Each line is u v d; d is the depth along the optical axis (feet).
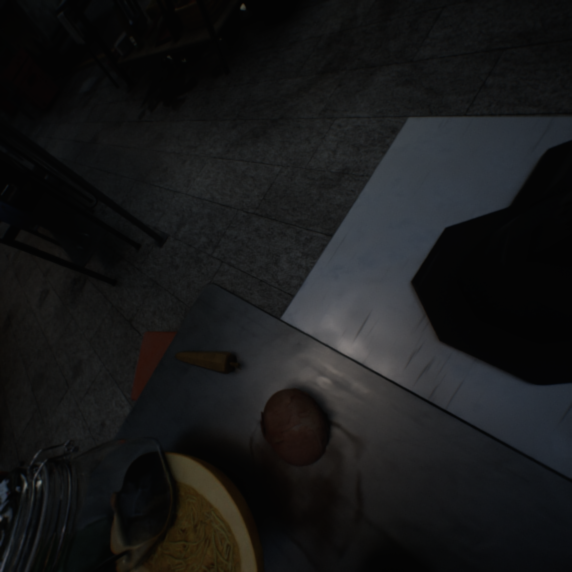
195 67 6.058
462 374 0.788
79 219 4.895
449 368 0.808
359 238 1.096
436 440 0.682
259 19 5.242
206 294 1.279
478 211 0.907
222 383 1.068
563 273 0.567
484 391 0.752
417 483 0.674
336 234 1.157
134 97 7.527
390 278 0.982
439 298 0.858
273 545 0.791
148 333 2.432
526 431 0.686
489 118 0.989
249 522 0.648
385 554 0.661
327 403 0.844
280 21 4.807
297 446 0.642
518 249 0.620
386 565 0.654
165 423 1.149
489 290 0.693
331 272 1.110
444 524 0.626
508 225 0.662
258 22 5.223
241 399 1.002
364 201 1.140
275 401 0.741
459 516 0.618
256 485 0.872
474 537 0.596
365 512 0.707
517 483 0.590
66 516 0.549
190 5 4.602
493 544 0.579
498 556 0.570
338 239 1.144
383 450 0.731
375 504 0.702
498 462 0.615
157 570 0.725
